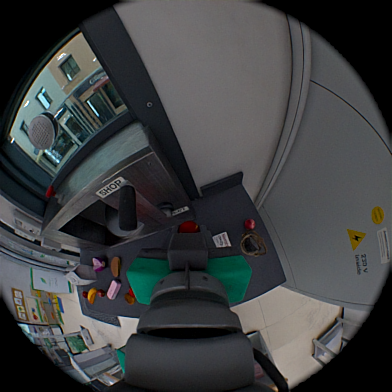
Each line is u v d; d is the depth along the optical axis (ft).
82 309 3.536
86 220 1.294
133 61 0.254
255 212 1.230
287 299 2.359
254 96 0.556
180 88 0.469
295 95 0.452
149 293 0.283
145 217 1.020
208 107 0.608
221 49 0.270
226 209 1.336
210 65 0.365
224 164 1.120
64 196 0.615
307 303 1.903
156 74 0.364
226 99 0.572
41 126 0.309
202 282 0.231
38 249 0.958
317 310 1.482
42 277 2.370
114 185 0.604
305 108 0.485
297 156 0.881
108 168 0.506
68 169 0.762
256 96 0.555
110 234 1.548
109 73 0.343
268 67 0.337
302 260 1.151
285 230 1.550
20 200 0.398
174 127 0.680
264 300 2.659
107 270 1.348
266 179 1.576
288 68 0.293
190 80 0.436
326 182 0.604
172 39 0.199
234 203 1.341
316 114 0.415
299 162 0.886
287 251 1.576
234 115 0.686
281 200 1.476
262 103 0.605
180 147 0.814
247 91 0.523
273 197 1.679
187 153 0.896
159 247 1.337
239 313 2.691
